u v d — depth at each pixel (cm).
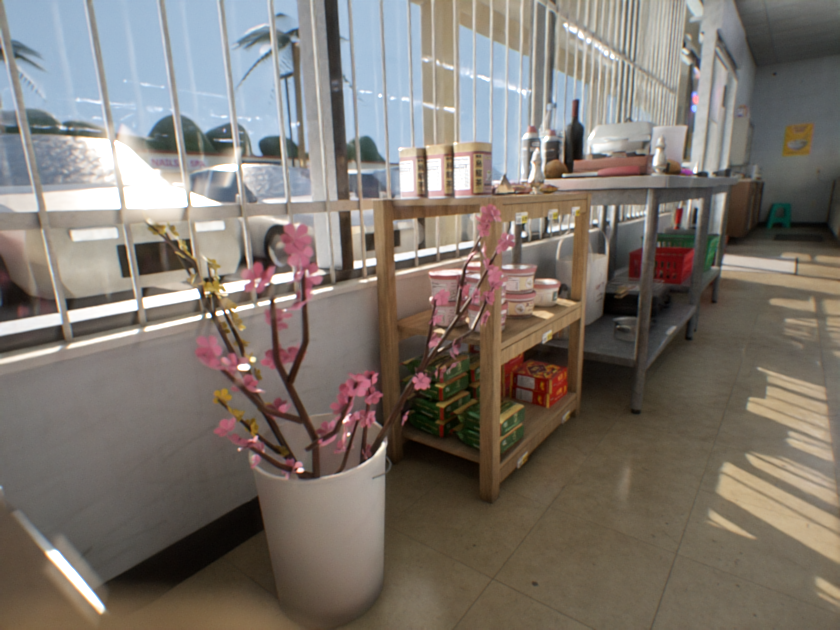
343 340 137.4
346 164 138.0
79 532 89.2
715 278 344.5
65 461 86.0
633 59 338.5
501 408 138.6
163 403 98.7
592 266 217.9
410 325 141.9
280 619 6.3
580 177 181.7
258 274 51.4
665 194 172.7
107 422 90.7
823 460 146.8
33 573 40.6
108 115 87.3
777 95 923.8
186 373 101.8
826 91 881.8
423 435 147.7
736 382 206.7
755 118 950.8
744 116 758.6
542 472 144.4
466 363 148.4
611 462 148.8
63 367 84.0
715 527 119.2
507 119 201.8
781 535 115.9
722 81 648.2
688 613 95.4
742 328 284.6
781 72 913.5
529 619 95.0
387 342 141.0
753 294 372.5
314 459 80.0
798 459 147.7
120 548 95.5
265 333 116.2
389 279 137.0
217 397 90.2
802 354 238.6
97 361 88.1
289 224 51.4
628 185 162.0
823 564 106.7
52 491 85.0
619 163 171.8
